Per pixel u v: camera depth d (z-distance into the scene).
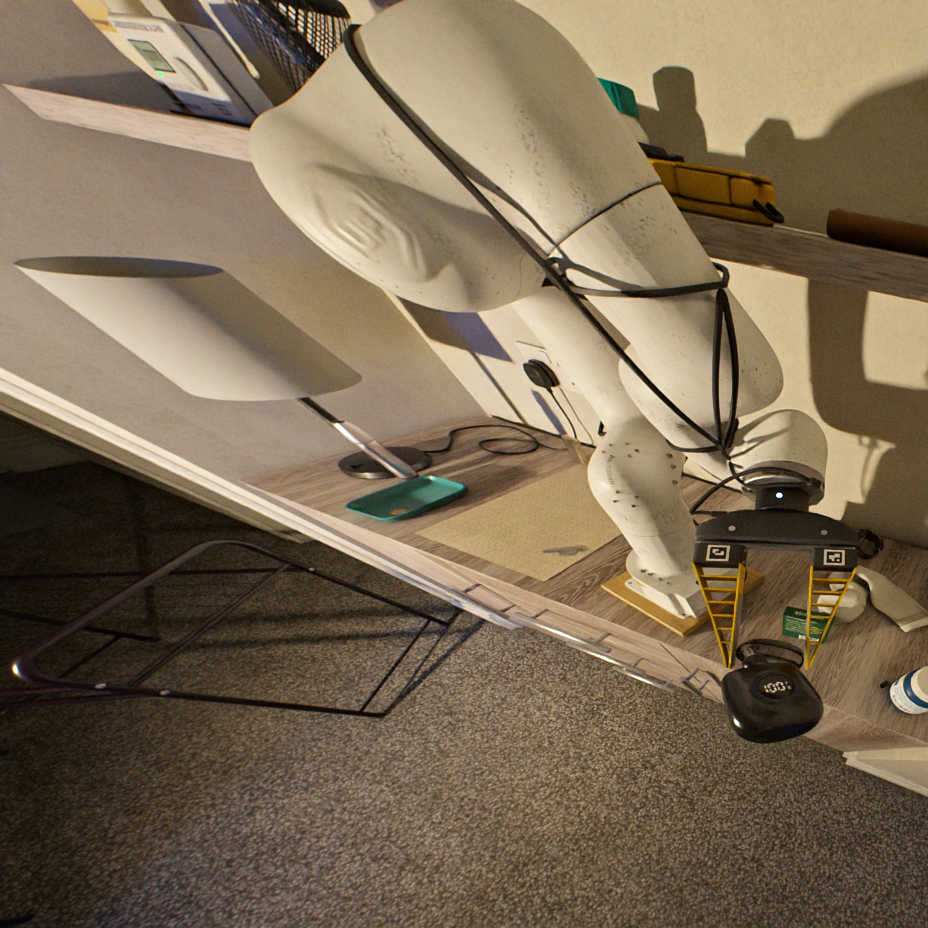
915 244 0.243
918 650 0.517
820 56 0.264
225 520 1.390
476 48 0.120
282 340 0.460
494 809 0.876
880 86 0.266
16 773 0.811
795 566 0.607
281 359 0.462
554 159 0.141
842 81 0.270
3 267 0.389
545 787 0.921
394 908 0.742
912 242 0.242
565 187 0.148
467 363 0.712
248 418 0.568
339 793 0.860
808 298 0.402
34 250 0.397
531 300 0.256
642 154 0.160
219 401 0.539
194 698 0.665
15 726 0.869
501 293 0.190
